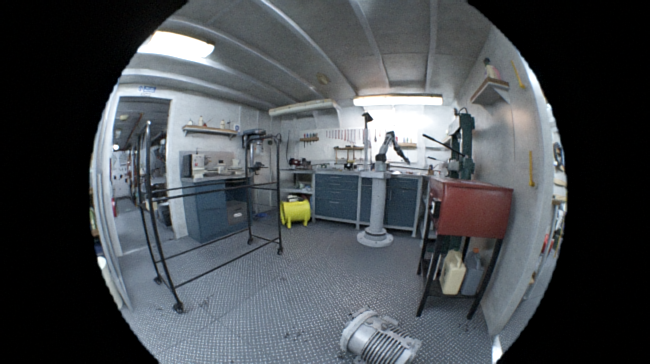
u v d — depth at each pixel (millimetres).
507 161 869
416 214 2375
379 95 2299
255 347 737
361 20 882
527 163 612
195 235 1996
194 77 1566
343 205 2810
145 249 1483
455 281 901
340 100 2875
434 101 2020
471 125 1192
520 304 685
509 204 676
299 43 1287
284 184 4051
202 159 1985
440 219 867
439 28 828
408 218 2427
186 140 2019
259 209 3474
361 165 3286
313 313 1069
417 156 2856
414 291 1253
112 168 2222
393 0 666
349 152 3321
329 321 998
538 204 492
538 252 470
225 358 603
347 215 2805
